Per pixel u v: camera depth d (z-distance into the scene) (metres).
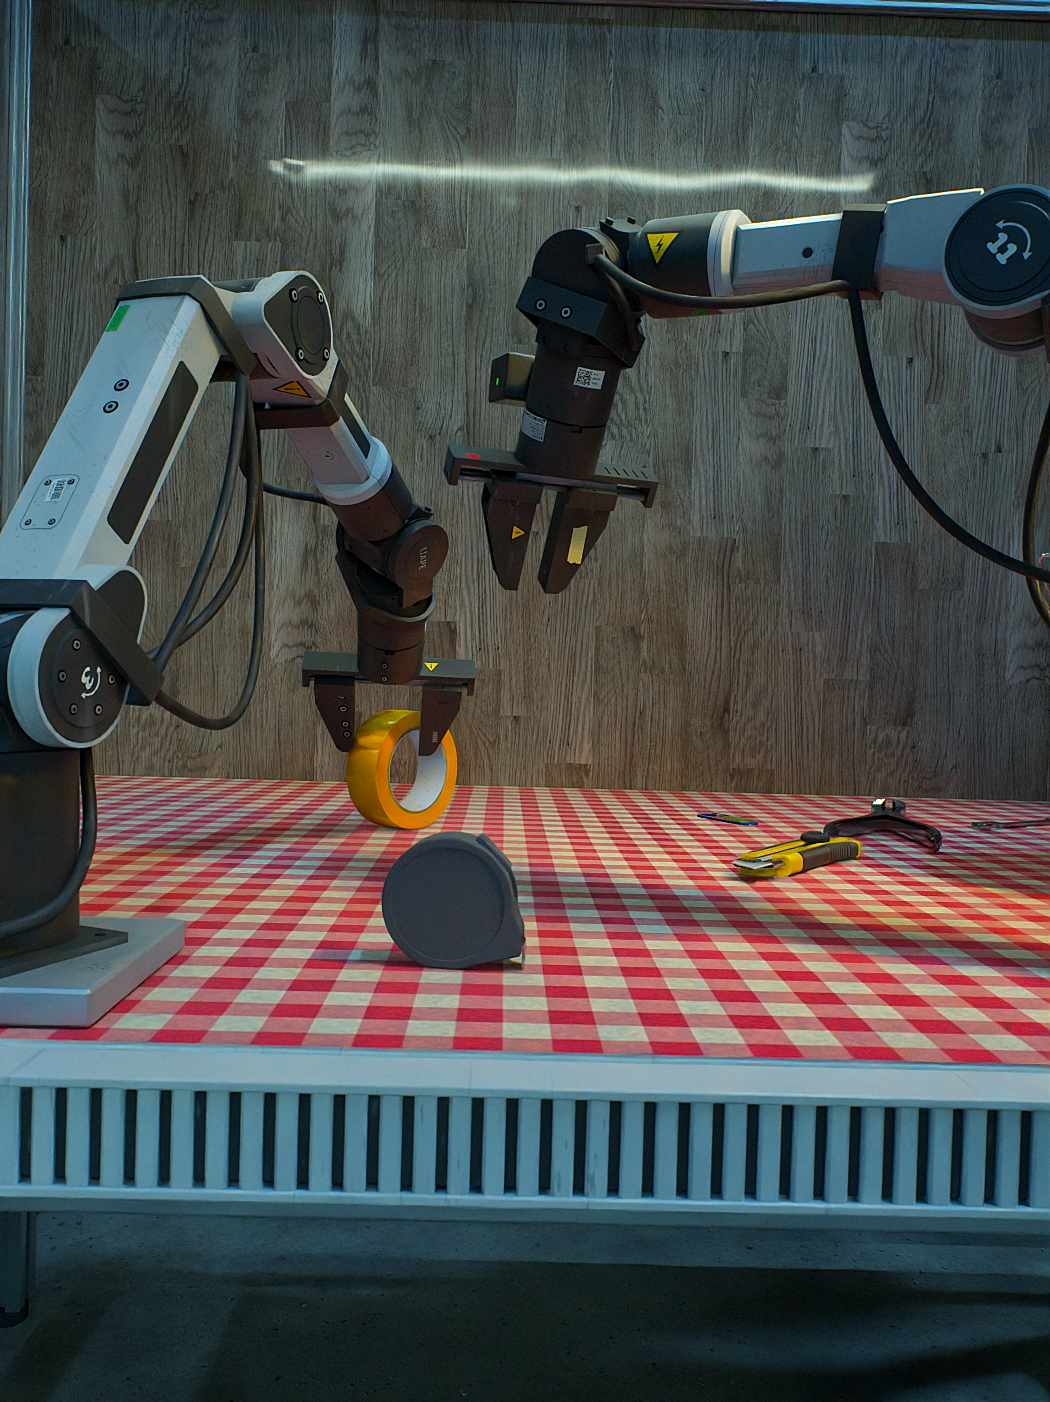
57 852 0.499
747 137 1.476
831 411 1.485
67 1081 0.404
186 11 1.463
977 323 0.613
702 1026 0.476
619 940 0.628
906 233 0.603
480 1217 0.449
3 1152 0.406
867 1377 1.389
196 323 0.598
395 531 0.860
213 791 1.328
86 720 0.496
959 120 1.479
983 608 1.494
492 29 1.468
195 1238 1.680
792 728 1.494
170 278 0.610
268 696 1.484
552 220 1.475
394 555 0.873
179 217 1.469
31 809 0.488
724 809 1.295
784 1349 1.443
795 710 1.494
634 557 1.486
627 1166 0.409
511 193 1.473
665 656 1.490
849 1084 0.420
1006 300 0.562
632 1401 1.330
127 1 1.461
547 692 1.489
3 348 1.447
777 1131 0.409
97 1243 1.657
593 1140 0.408
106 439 0.551
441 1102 0.410
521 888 0.775
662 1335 1.466
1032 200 0.556
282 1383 1.345
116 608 0.515
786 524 1.488
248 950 0.582
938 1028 0.483
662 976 0.555
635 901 0.741
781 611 1.490
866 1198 0.410
